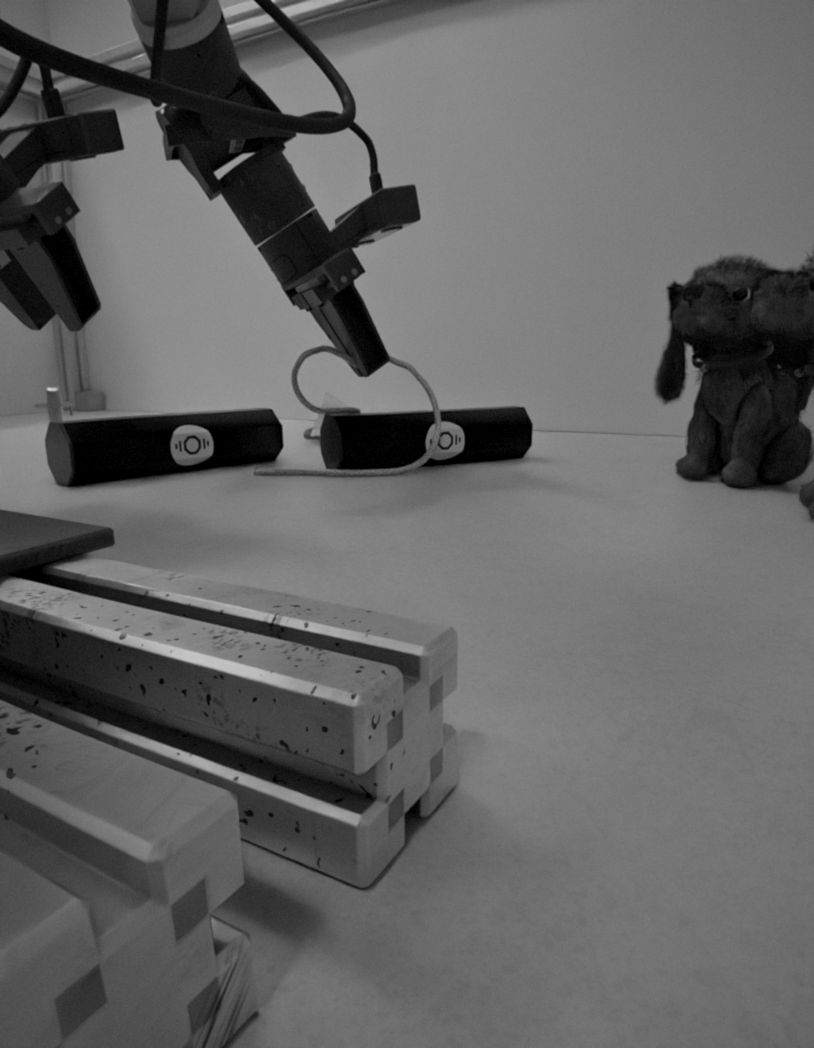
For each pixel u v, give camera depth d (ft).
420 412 2.075
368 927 0.409
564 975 0.373
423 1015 0.351
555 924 0.410
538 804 0.521
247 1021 0.346
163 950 0.285
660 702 0.672
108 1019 0.262
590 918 0.413
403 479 1.902
